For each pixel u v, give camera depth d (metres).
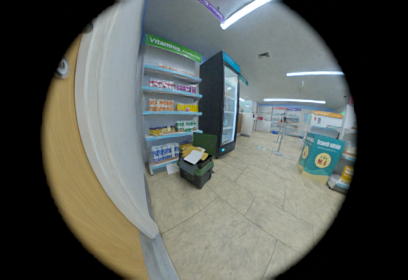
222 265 0.173
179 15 0.474
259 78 1.984
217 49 1.154
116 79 0.233
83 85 0.080
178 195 0.695
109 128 0.179
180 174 0.961
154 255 0.190
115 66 0.195
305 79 1.094
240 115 3.128
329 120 0.832
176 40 0.920
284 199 0.495
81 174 0.084
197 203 0.619
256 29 0.548
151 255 0.171
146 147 1.177
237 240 0.298
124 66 0.304
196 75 1.448
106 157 0.159
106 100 0.155
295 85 1.586
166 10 0.379
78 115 0.088
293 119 3.566
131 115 0.627
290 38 0.432
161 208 0.534
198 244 0.298
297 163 0.961
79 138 0.096
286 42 0.530
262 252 0.186
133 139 0.626
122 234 0.122
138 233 0.210
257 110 5.505
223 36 0.821
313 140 0.598
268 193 0.624
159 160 1.004
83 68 0.066
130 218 0.206
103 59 0.098
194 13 0.460
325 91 0.970
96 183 0.126
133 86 0.699
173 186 0.806
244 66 1.580
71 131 0.073
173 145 1.086
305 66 0.742
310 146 0.653
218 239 0.323
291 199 0.463
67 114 0.060
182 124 1.266
